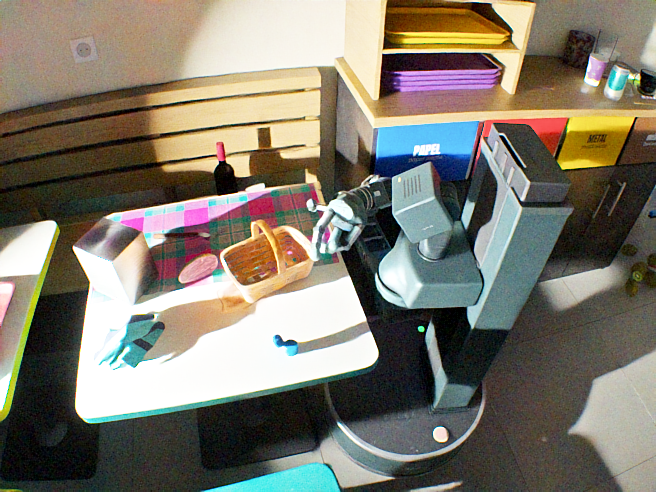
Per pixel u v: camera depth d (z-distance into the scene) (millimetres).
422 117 1164
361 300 1700
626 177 1554
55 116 1284
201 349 864
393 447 1191
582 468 1330
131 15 1218
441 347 1195
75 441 1365
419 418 1256
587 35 1512
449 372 1116
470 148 1297
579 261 1890
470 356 1049
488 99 1255
